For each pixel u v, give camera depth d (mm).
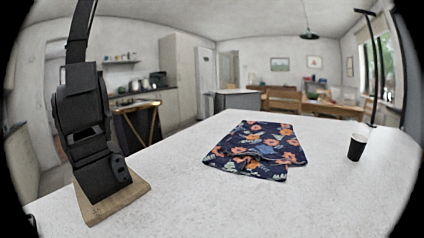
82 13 82
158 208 160
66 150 93
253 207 162
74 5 638
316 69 3093
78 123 103
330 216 101
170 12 2100
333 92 1605
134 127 1143
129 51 2124
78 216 87
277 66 3746
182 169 265
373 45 236
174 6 1886
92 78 115
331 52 2648
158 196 185
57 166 975
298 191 174
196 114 3304
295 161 248
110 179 155
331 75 2852
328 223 92
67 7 548
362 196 95
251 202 173
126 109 972
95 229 84
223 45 4532
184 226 134
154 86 2233
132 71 2277
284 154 267
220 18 2606
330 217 100
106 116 130
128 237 97
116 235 92
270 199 172
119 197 150
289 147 291
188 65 2848
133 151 1149
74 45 89
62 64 2074
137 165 267
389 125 421
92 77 116
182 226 134
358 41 1290
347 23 1346
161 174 244
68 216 72
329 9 1244
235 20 2705
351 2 672
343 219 82
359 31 1113
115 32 1743
